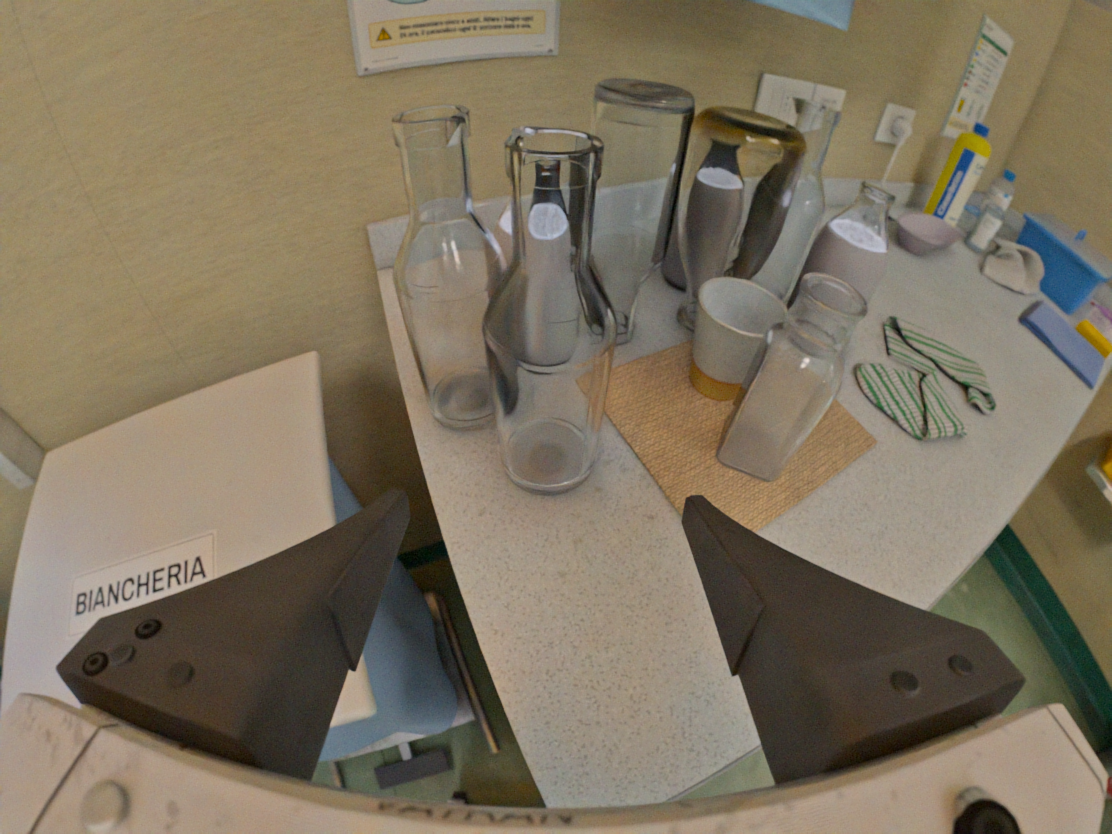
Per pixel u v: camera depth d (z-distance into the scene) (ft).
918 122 2.204
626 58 1.454
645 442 1.219
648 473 1.172
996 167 2.929
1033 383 1.565
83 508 1.071
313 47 1.017
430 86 1.289
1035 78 2.123
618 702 0.822
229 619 0.180
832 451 1.229
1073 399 1.531
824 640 0.191
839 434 1.272
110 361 1.374
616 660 0.877
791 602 0.223
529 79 1.403
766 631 0.220
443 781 2.800
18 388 1.148
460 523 1.057
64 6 0.476
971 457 1.256
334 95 1.170
